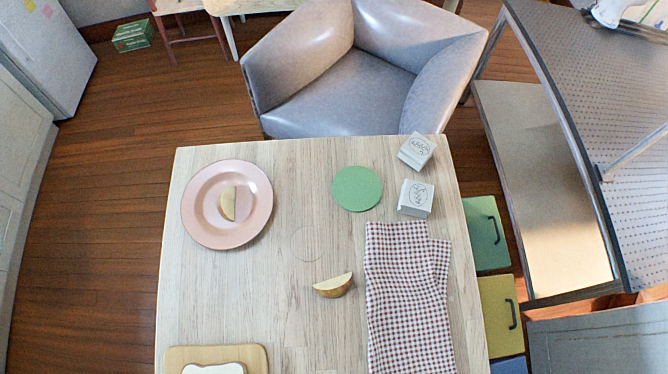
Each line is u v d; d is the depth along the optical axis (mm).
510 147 1473
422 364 483
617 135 907
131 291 1359
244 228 554
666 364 601
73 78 1688
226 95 1836
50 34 1426
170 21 2051
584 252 1264
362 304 523
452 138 1758
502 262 976
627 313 768
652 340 662
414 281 538
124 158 1648
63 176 1590
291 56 1099
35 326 1239
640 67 1087
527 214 1332
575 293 942
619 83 1022
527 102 1603
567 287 1199
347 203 588
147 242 1461
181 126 1740
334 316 514
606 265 1239
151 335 1285
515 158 1448
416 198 558
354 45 1372
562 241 1284
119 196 1553
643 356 684
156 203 1546
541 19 1144
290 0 1503
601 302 1391
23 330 1222
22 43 1225
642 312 711
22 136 1361
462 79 982
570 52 1067
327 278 539
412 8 1153
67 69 1620
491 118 1540
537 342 1238
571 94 967
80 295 1328
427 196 560
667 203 808
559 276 1219
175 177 606
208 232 549
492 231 1018
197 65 1941
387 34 1215
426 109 955
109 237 1459
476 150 1732
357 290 532
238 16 2115
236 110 1791
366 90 1229
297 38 1089
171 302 509
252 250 554
